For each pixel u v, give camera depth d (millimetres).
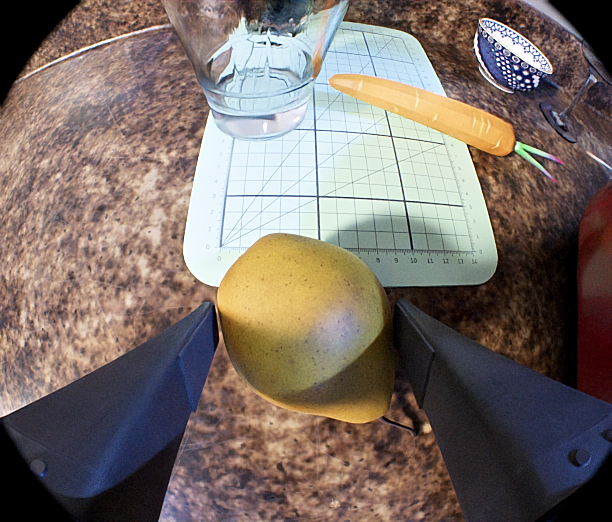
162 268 156
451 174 193
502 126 181
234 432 133
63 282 146
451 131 187
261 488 124
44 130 184
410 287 166
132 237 160
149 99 198
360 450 135
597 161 244
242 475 126
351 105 205
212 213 167
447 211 182
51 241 153
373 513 123
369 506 124
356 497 126
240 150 182
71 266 150
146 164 177
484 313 165
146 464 50
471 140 189
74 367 131
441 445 69
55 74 214
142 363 71
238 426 134
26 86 209
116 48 227
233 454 129
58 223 158
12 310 133
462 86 238
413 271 166
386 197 180
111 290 149
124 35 231
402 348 108
